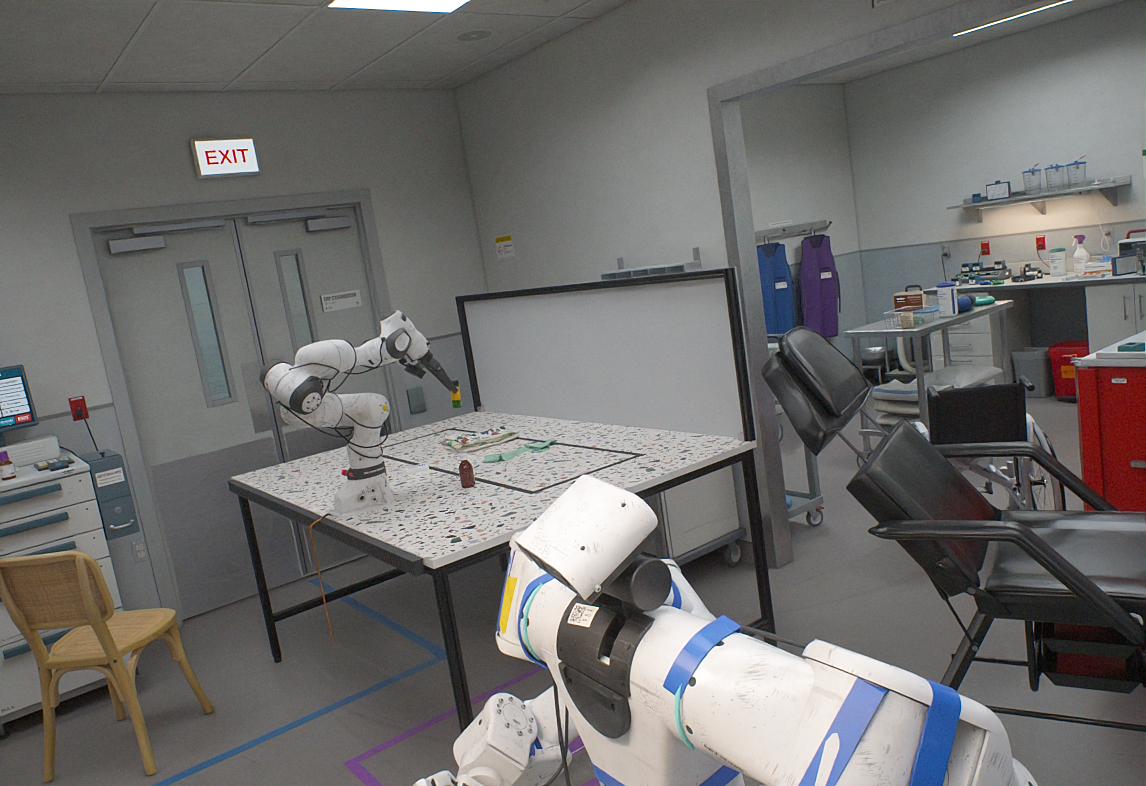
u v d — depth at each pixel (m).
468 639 3.870
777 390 2.400
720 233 3.974
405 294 5.302
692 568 4.289
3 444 3.944
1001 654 3.065
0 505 3.526
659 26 4.002
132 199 4.380
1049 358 6.542
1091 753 2.470
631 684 0.752
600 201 4.587
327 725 3.299
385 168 5.199
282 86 4.728
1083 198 6.483
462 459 2.989
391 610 4.349
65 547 3.644
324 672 3.761
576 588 0.723
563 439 3.545
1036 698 2.772
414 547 2.434
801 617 3.584
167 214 4.469
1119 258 5.891
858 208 7.990
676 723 0.702
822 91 7.674
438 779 1.069
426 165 5.362
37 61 3.640
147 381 4.504
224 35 3.680
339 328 5.121
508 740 1.142
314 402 2.598
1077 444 5.309
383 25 3.890
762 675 0.674
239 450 4.793
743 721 0.665
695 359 3.205
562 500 0.821
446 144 5.442
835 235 7.845
